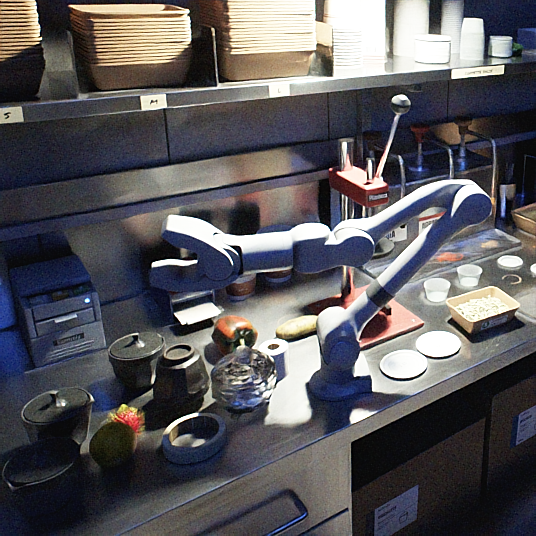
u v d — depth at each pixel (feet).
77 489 3.202
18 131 4.248
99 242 4.672
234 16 4.052
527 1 6.946
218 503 3.291
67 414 3.313
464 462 5.694
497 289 5.049
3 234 4.234
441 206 3.991
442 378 4.203
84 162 4.553
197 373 3.740
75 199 4.494
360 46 4.980
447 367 4.317
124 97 3.689
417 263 3.956
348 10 4.830
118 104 3.679
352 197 4.471
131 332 4.481
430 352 4.443
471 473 5.811
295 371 4.182
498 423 5.945
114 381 3.984
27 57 3.455
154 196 4.839
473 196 3.904
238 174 5.227
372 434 5.430
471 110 6.834
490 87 6.927
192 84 4.073
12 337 4.330
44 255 4.460
